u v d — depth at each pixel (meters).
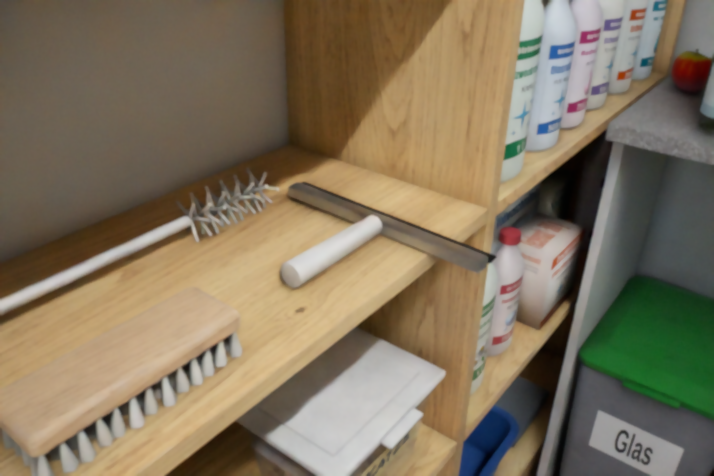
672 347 1.205
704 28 1.222
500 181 0.785
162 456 0.413
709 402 1.085
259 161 0.838
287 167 0.822
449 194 0.759
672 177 1.367
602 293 1.248
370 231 0.647
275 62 0.826
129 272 0.600
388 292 0.595
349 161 0.838
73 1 0.589
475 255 0.614
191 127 0.749
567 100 0.944
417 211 0.721
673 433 1.145
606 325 1.269
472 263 0.609
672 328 1.257
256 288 0.581
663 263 1.452
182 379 0.456
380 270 0.611
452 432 0.916
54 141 0.617
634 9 1.062
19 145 0.591
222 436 0.917
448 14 0.670
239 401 0.462
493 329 1.050
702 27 1.224
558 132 0.899
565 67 0.839
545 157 0.869
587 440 1.278
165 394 0.446
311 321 0.539
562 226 1.180
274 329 0.529
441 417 0.918
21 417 0.380
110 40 0.631
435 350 0.873
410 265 0.620
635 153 1.093
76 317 0.537
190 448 0.433
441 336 0.856
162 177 0.737
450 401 0.894
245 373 0.481
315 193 0.715
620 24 1.006
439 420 0.923
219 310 0.479
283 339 0.518
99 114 0.647
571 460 1.328
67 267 0.605
